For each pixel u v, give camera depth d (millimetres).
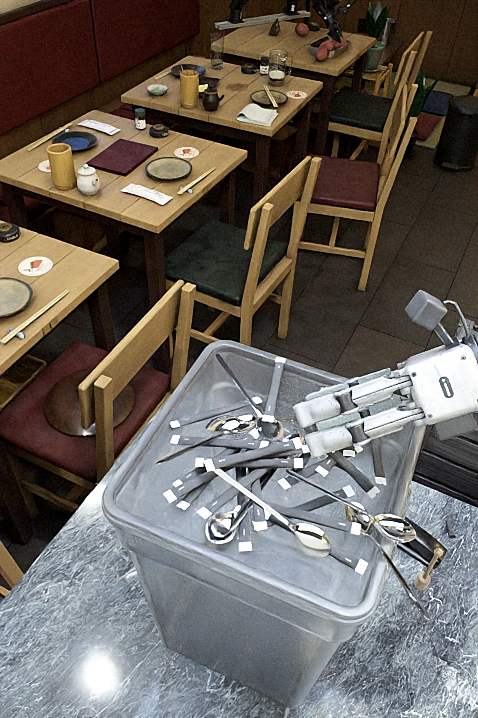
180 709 814
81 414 1241
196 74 2346
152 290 2011
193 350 2406
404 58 2745
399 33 4668
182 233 3023
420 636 896
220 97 2515
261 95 2521
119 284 2702
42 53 2596
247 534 572
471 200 3373
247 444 628
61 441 1506
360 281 2697
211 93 2349
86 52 2839
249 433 653
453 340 521
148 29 3205
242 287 1991
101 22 2861
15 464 1650
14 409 1576
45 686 829
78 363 1708
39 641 871
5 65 2441
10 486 1593
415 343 2484
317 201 2466
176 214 1854
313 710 819
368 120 3029
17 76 2516
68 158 1847
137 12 3075
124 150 2100
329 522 573
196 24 3607
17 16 2436
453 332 2543
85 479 1458
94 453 1483
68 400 1555
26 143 2761
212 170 2032
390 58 4151
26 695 820
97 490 1059
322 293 2707
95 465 1457
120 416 1552
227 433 653
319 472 605
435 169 3634
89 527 1006
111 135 2212
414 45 2848
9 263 1615
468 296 2729
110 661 855
